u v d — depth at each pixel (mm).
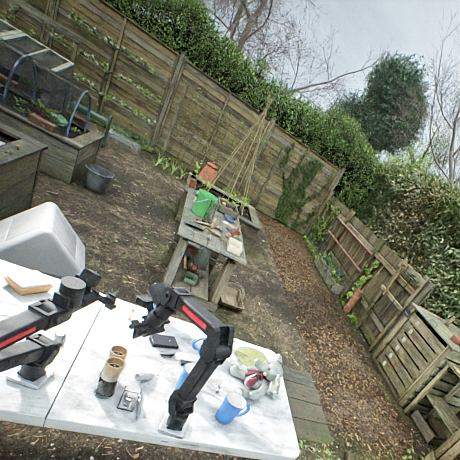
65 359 1211
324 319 5048
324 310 5363
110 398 1189
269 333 3770
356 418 3407
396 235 7780
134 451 1879
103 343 1365
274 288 4900
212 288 3215
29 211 1718
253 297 4264
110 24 5849
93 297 1115
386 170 9253
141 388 1296
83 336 1336
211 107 6862
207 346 1044
